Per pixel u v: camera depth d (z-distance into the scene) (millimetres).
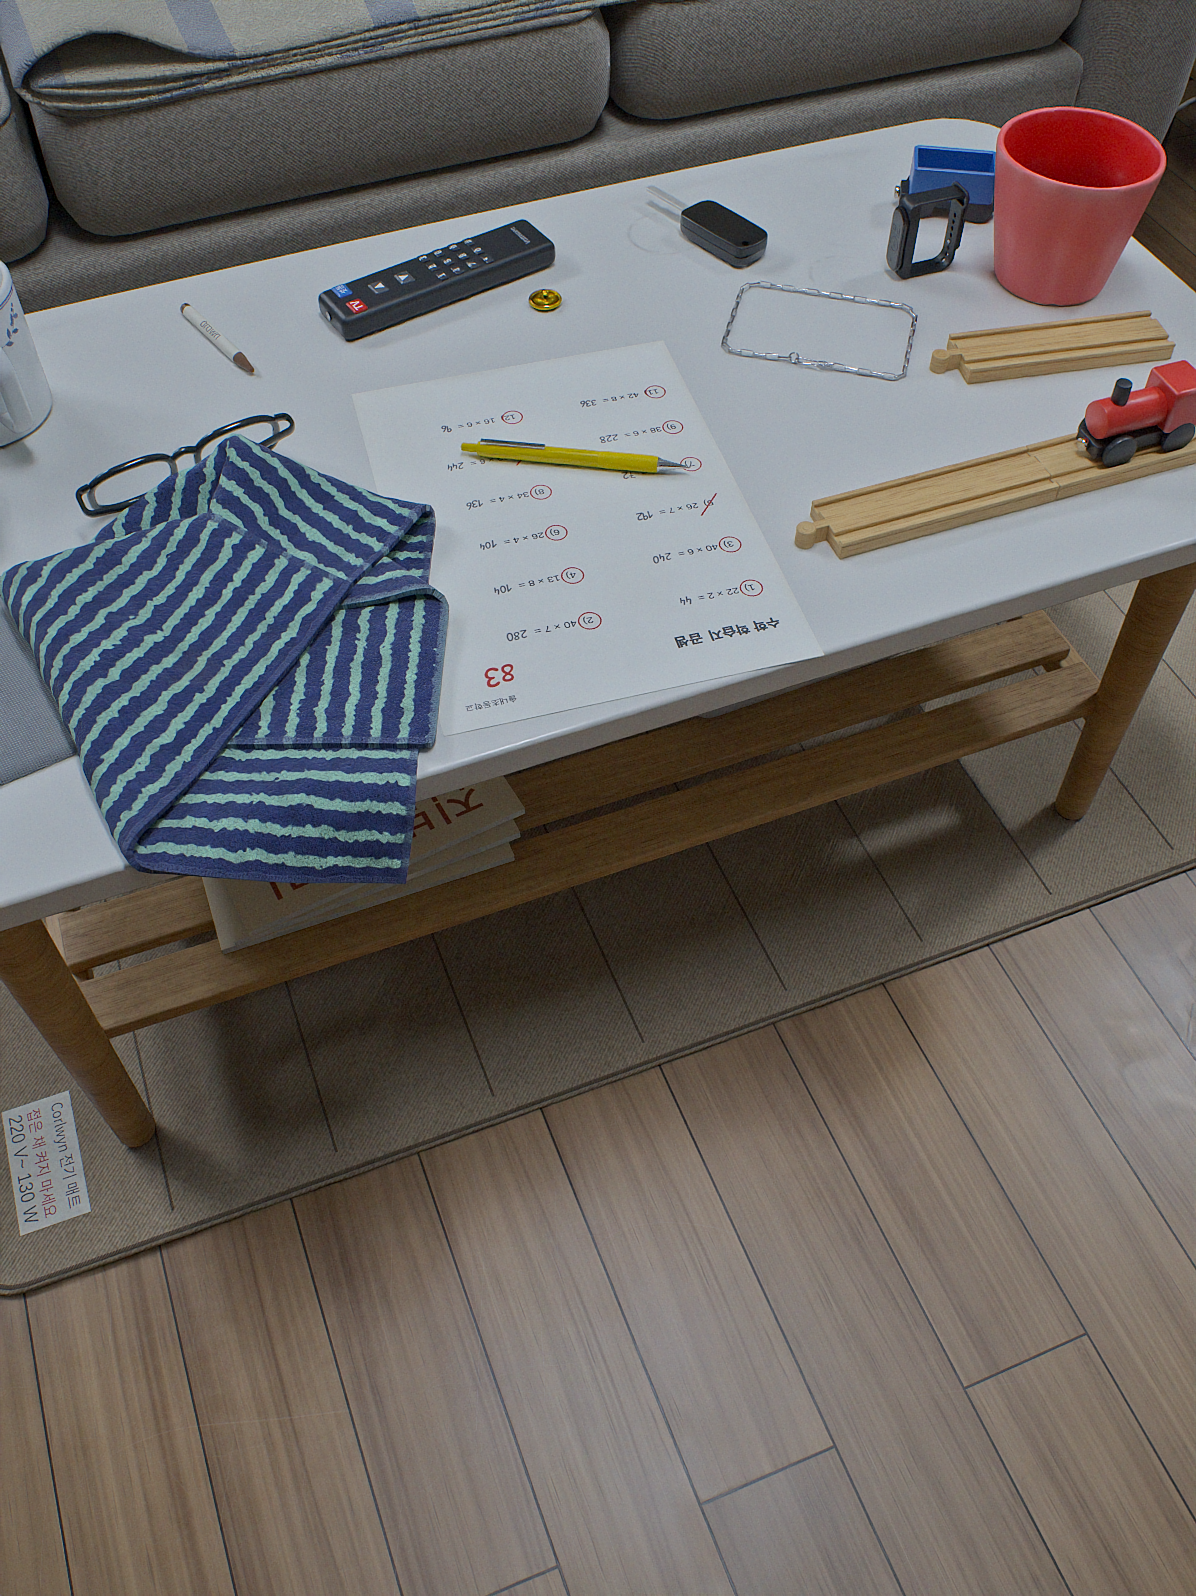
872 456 863
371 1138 1020
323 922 968
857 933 1123
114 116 1136
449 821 997
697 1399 914
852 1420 905
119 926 967
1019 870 1158
